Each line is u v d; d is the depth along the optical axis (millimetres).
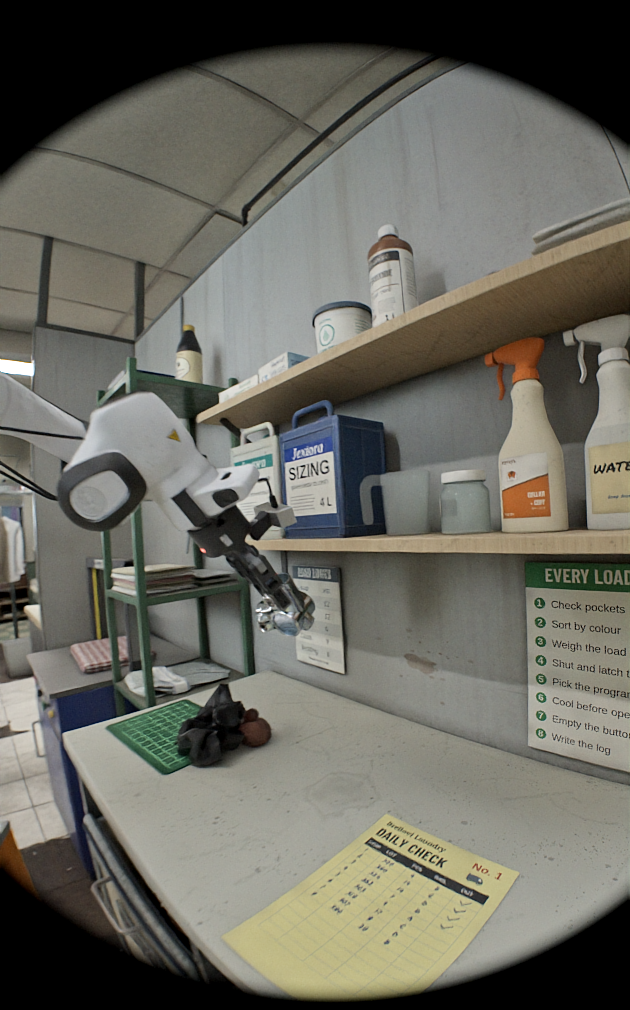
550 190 641
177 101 1177
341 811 614
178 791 676
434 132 792
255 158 1521
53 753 1430
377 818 593
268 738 837
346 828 574
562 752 665
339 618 1050
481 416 769
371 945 374
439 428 835
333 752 793
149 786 689
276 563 1256
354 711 970
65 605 1834
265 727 839
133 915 642
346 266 999
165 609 1902
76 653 1597
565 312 589
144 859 511
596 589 627
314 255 1081
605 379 515
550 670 682
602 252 433
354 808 620
